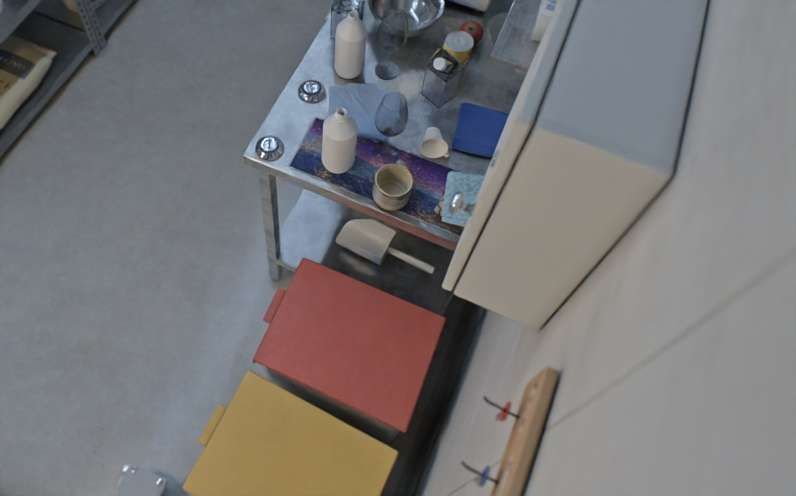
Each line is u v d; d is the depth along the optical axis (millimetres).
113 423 2289
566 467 638
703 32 782
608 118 712
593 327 759
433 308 2269
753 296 401
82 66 3134
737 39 636
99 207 2734
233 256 2606
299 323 1869
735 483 334
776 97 485
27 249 2642
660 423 463
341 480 1656
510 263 946
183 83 3068
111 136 2919
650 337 560
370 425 1862
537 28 1282
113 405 2320
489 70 1975
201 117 2964
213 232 2662
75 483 2188
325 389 1774
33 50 2935
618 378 599
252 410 1749
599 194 745
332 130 1652
